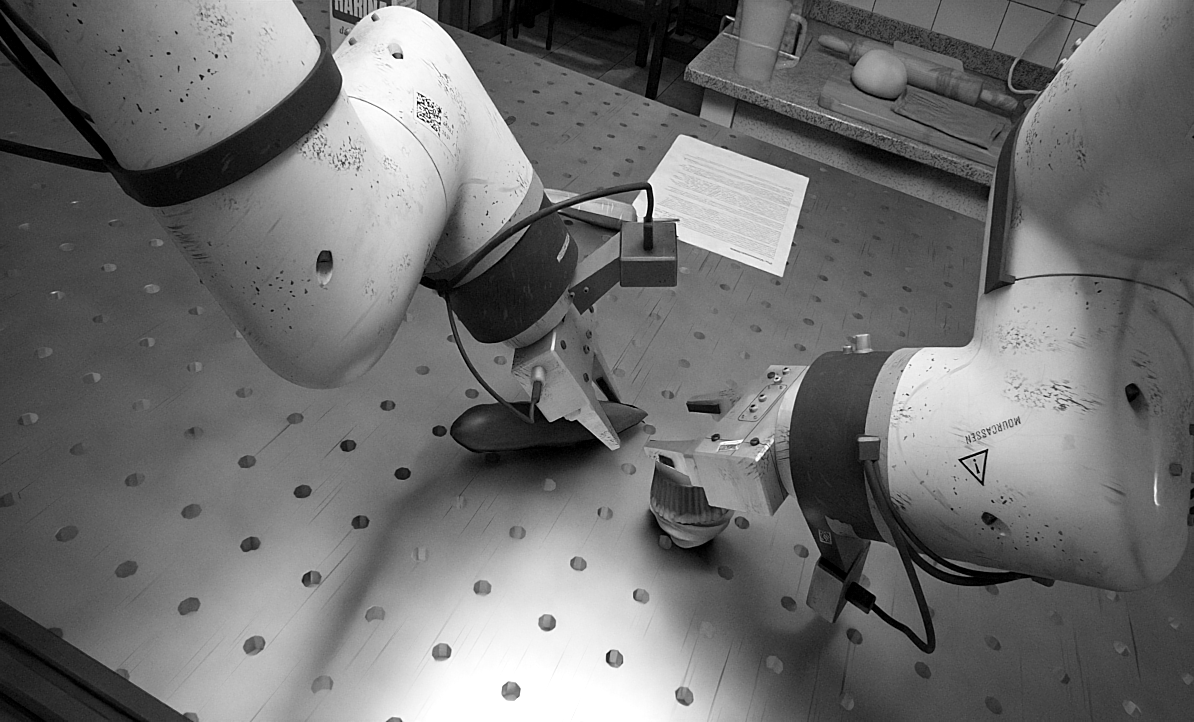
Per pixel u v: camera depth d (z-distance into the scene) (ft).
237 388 2.103
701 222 3.334
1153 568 1.178
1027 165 1.305
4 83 3.078
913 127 4.778
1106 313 1.216
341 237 1.237
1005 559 1.308
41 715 1.340
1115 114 1.074
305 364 1.313
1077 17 5.967
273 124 1.114
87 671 1.383
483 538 1.892
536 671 1.661
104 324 2.187
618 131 3.892
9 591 1.571
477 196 1.652
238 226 1.154
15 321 2.130
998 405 1.275
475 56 4.282
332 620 1.658
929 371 1.400
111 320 2.204
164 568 1.673
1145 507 1.155
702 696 1.692
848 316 2.993
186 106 1.059
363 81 1.449
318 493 1.897
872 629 1.913
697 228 3.287
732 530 2.065
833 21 6.512
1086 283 1.237
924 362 1.427
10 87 3.064
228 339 2.238
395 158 1.387
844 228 3.563
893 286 3.241
